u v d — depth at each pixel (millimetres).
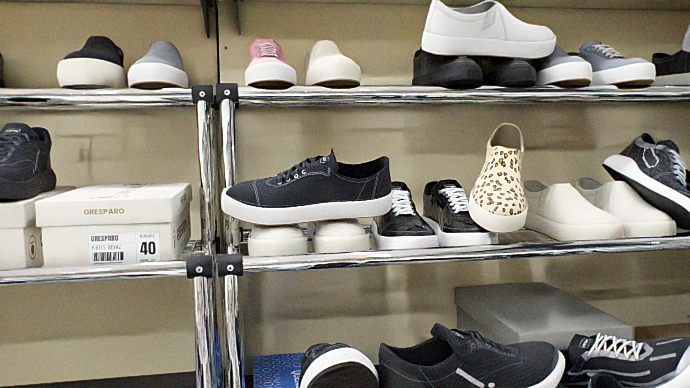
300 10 1298
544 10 1392
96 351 1339
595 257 1473
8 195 837
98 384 1366
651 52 1448
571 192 1108
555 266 1457
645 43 1443
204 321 866
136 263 848
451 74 1069
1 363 1307
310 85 1083
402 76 1349
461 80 1073
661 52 1453
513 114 1403
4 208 837
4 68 1254
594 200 1185
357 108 1339
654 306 1514
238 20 1201
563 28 1404
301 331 1364
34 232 896
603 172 1456
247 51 1287
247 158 1307
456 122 1381
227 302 870
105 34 1282
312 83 1072
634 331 1511
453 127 1381
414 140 1368
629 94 1145
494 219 939
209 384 877
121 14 1284
